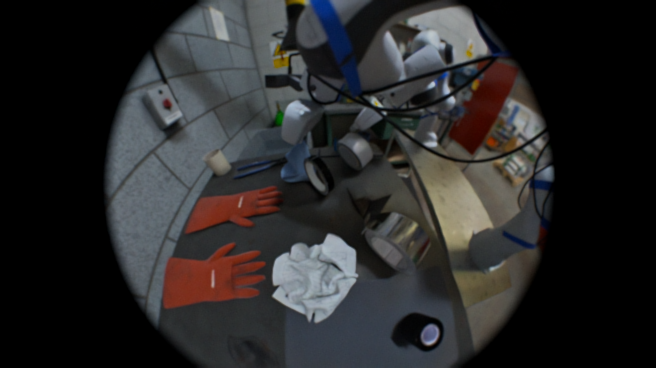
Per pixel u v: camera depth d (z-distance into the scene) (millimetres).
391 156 1566
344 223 277
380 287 181
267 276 202
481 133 1163
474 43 584
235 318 139
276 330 136
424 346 75
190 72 291
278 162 435
